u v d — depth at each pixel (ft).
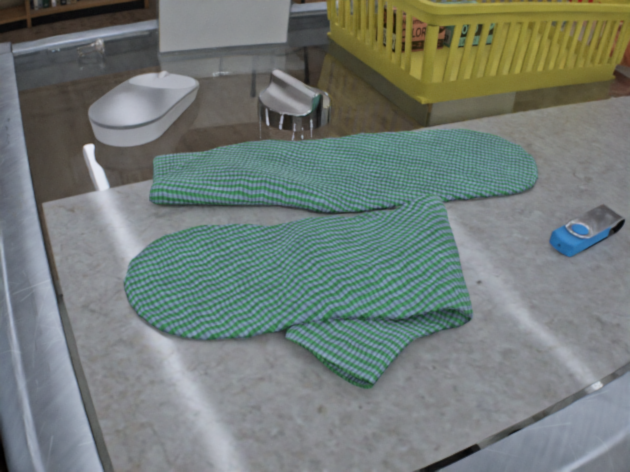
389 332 0.942
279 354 0.931
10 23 10.538
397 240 1.086
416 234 1.084
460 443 0.818
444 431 0.833
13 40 10.217
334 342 0.917
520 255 1.156
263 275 1.035
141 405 0.835
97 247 1.098
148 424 0.811
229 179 1.213
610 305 1.055
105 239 1.118
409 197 1.264
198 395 0.859
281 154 1.345
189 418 0.826
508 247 1.174
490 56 1.648
